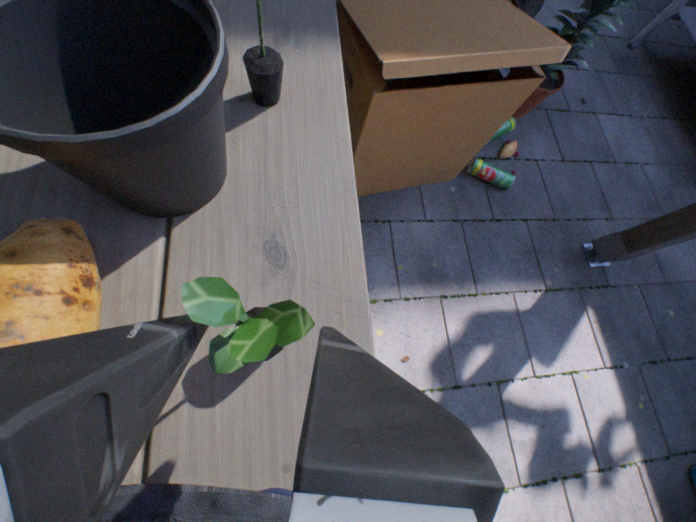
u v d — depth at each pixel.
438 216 1.210
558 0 1.867
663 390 1.136
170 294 0.155
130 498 0.116
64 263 0.118
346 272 0.175
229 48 0.213
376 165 0.991
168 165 0.121
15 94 0.119
